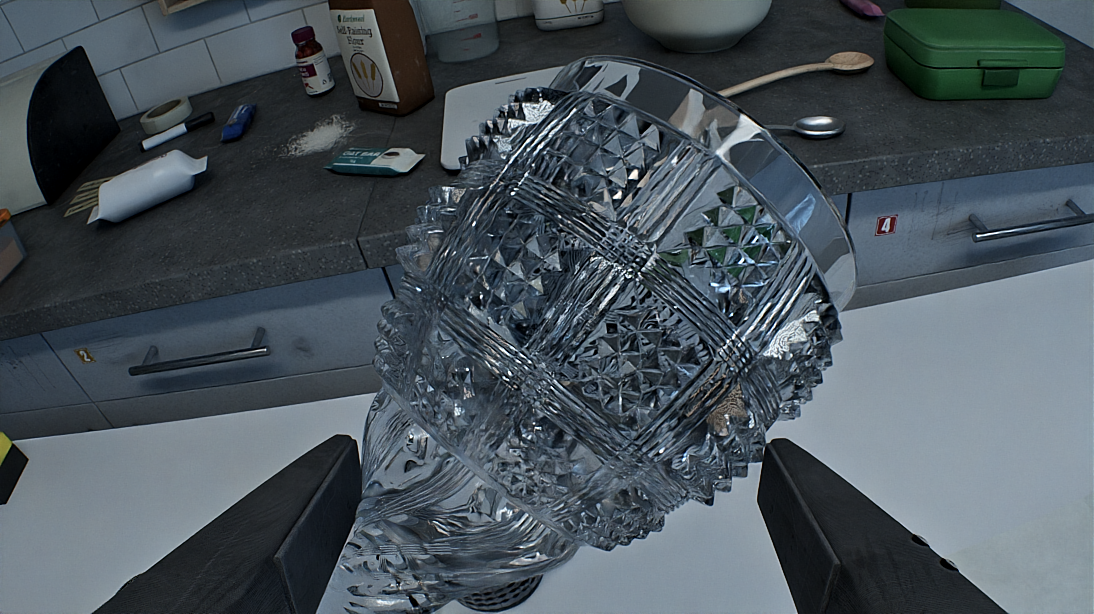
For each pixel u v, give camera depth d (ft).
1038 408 1.637
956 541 1.409
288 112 3.024
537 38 3.218
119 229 2.418
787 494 0.395
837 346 1.974
